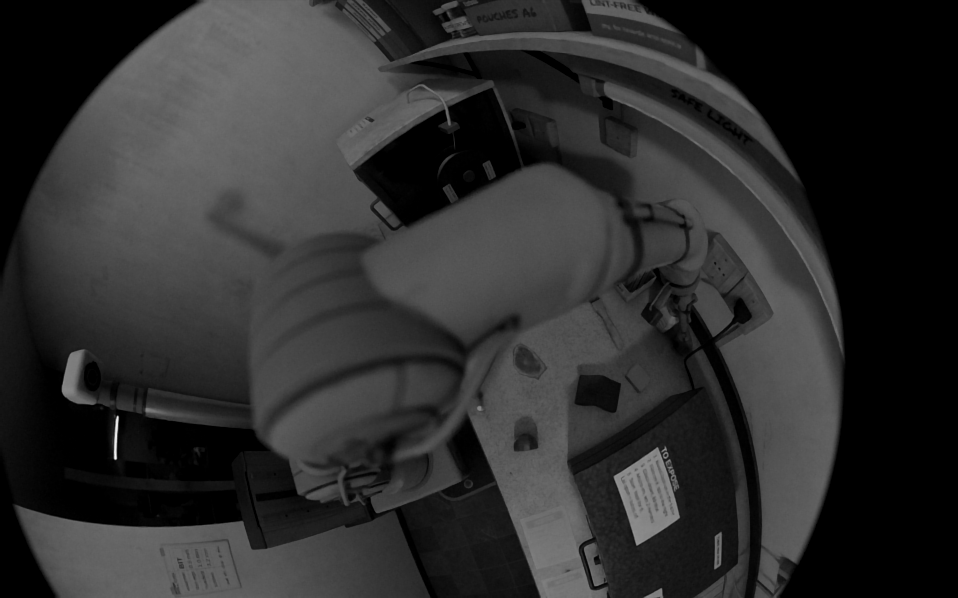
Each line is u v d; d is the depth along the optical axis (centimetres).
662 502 21.9
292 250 9.3
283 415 6.9
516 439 48.8
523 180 7.9
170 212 45.4
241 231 71.2
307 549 88.3
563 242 7.4
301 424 7.1
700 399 21.6
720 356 24.5
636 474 26.1
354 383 6.8
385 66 30.4
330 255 8.9
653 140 14.7
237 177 51.9
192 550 45.9
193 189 45.0
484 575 118.2
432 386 8.6
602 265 8.1
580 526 39.3
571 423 46.4
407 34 15.8
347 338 6.9
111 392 16.6
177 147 28.0
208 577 44.1
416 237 8.7
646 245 9.0
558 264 7.9
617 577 21.8
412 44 18.5
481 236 7.9
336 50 25.1
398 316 7.9
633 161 23.3
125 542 23.7
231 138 38.3
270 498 40.7
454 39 15.4
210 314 96.0
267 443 9.0
